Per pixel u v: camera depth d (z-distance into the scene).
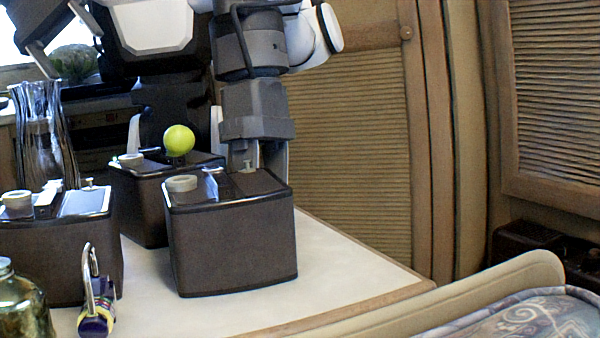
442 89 1.289
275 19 0.739
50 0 0.913
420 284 0.493
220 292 0.566
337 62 1.474
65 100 1.845
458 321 0.433
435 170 1.308
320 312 0.487
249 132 0.688
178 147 0.785
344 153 1.473
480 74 1.268
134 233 0.768
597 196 0.873
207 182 0.649
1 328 0.481
